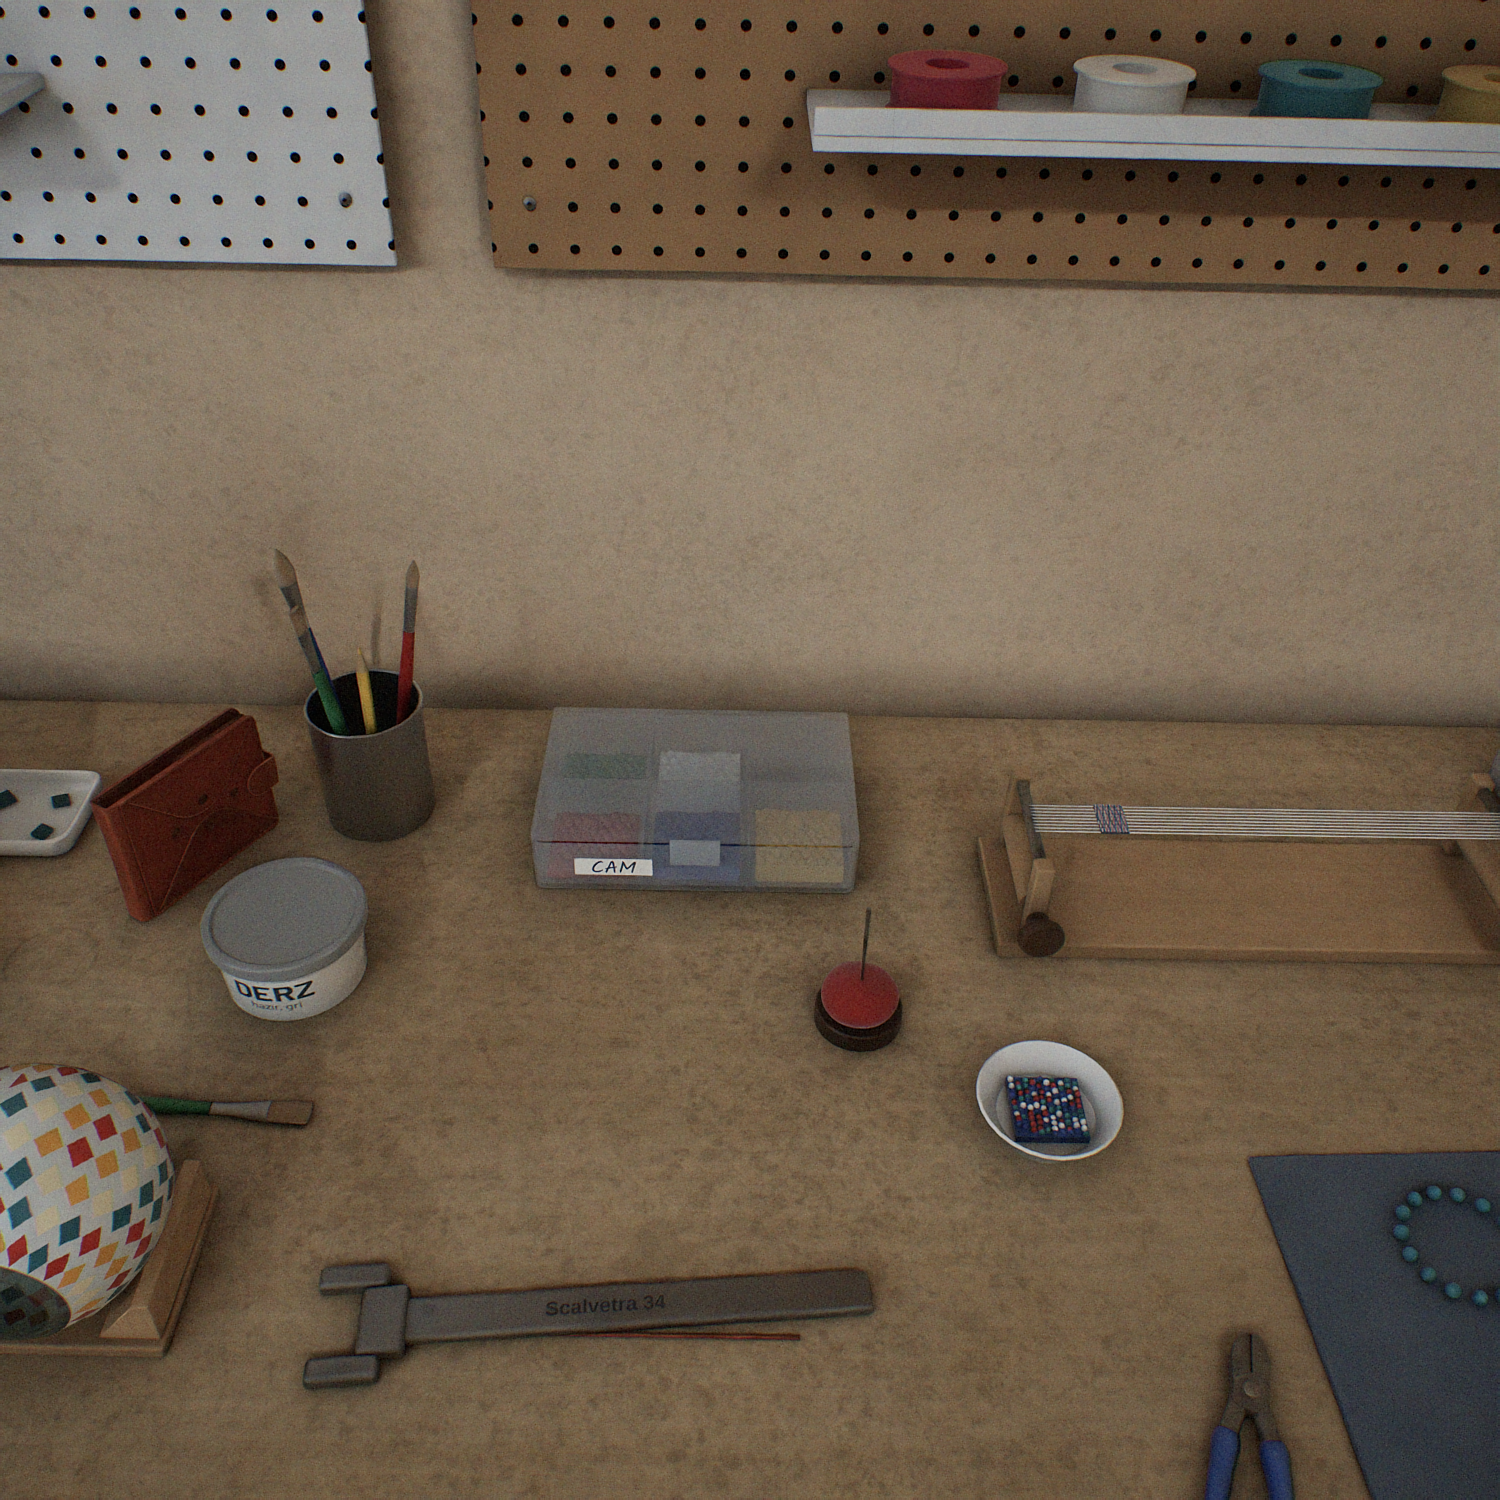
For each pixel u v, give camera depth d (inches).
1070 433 37.38
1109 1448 24.95
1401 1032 32.73
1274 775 40.21
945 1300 27.15
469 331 35.70
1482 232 33.24
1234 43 30.74
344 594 40.53
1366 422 37.17
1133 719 43.23
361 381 36.54
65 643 41.61
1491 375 36.35
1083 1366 26.15
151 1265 25.83
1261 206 32.89
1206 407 36.92
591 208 32.96
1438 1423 25.24
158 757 33.93
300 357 36.14
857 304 35.25
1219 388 36.59
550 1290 26.87
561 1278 27.34
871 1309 26.75
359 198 32.83
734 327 35.62
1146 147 28.39
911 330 35.66
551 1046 31.87
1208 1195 29.13
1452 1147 30.20
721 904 35.60
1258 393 36.68
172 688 42.61
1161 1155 29.89
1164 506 38.72
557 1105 30.59
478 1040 31.96
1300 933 34.57
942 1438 25.03
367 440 37.56
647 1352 26.19
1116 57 30.08
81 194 32.78
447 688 42.58
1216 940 34.32
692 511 38.85
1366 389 36.60
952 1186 29.18
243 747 35.51
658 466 38.01
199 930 34.50
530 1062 31.50
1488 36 30.62
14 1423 24.84
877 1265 27.71
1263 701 42.80
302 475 38.20
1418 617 40.92
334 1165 29.26
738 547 39.54
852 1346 26.37
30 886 35.57
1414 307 35.25
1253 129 28.17
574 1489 24.20
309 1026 32.18
